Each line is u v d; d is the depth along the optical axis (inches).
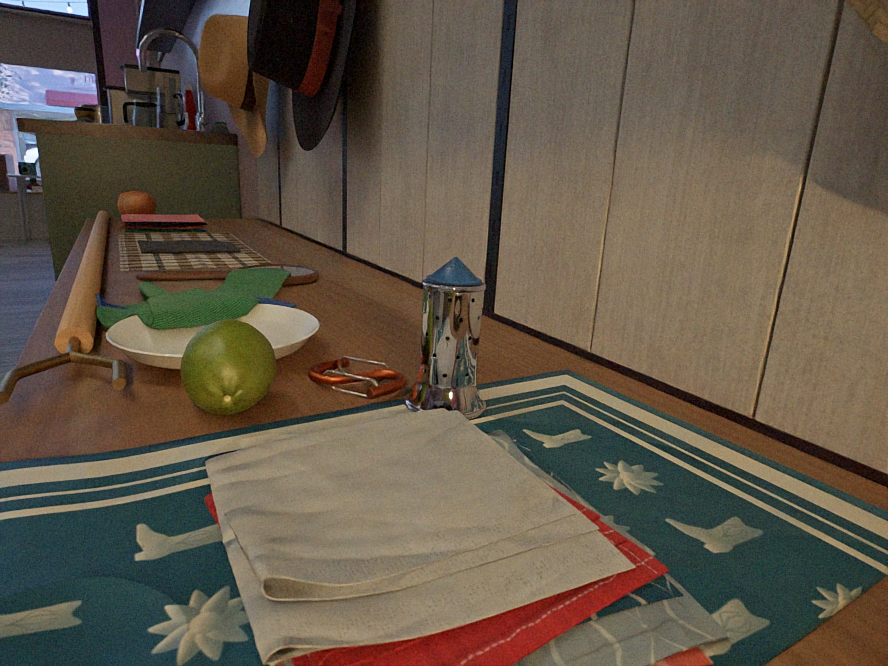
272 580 7.00
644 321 17.34
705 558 9.24
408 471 10.17
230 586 8.09
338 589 7.12
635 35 16.66
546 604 7.49
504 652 6.75
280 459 10.37
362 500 9.20
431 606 7.12
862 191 11.93
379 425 11.83
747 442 13.72
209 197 76.32
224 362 12.75
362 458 10.54
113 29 228.54
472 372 14.05
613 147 17.81
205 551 8.79
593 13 18.01
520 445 12.03
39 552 8.33
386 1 30.95
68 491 9.94
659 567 8.42
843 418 12.66
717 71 14.53
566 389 16.34
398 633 6.58
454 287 13.19
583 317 19.68
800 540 9.84
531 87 20.98
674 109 15.74
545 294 21.37
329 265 35.94
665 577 8.42
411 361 18.39
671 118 15.85
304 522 8.50
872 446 12.21
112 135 69.13
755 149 13.85
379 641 6.38
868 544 9.82
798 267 13.21
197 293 20.87
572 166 19.47
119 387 13.99
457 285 13.26
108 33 228.07
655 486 11.37
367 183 35.68
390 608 6.99
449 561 7.92
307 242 46.50
